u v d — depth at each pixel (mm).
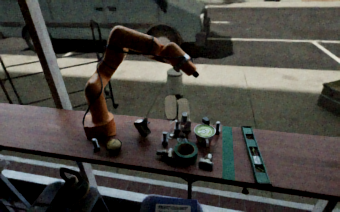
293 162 865
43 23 1112
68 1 4858
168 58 837
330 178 793
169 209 1010
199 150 940
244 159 886
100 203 1778
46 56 1149
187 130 1049
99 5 4755
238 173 825
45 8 5066
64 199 988
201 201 1720
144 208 1035
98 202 1781
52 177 1972
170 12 4511
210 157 862
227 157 898
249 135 1009
